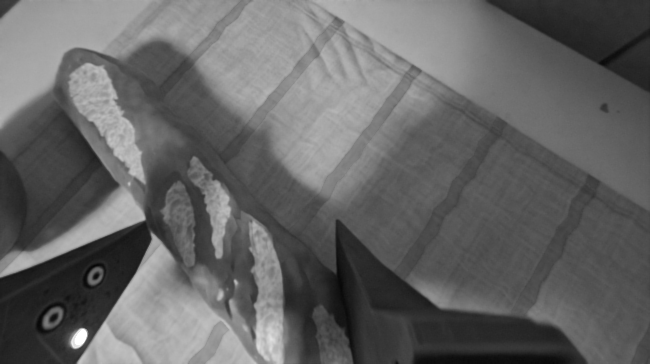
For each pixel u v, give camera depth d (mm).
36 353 80
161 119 120
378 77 149
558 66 150
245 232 107
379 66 150
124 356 122
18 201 116
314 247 131
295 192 136
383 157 140
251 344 101
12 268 130
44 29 159
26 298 77
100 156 120
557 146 140
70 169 140
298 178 138
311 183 137
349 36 154
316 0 160
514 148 140
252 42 154
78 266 91
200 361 121
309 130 143
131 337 124
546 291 126
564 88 147
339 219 133
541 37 153
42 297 81
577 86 147
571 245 130
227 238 106
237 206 110
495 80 148
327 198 136
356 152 140
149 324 124
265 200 136
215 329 124
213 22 157
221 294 102
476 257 129
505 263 128
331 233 132
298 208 135
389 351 58
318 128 143
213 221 110
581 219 132
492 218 133
